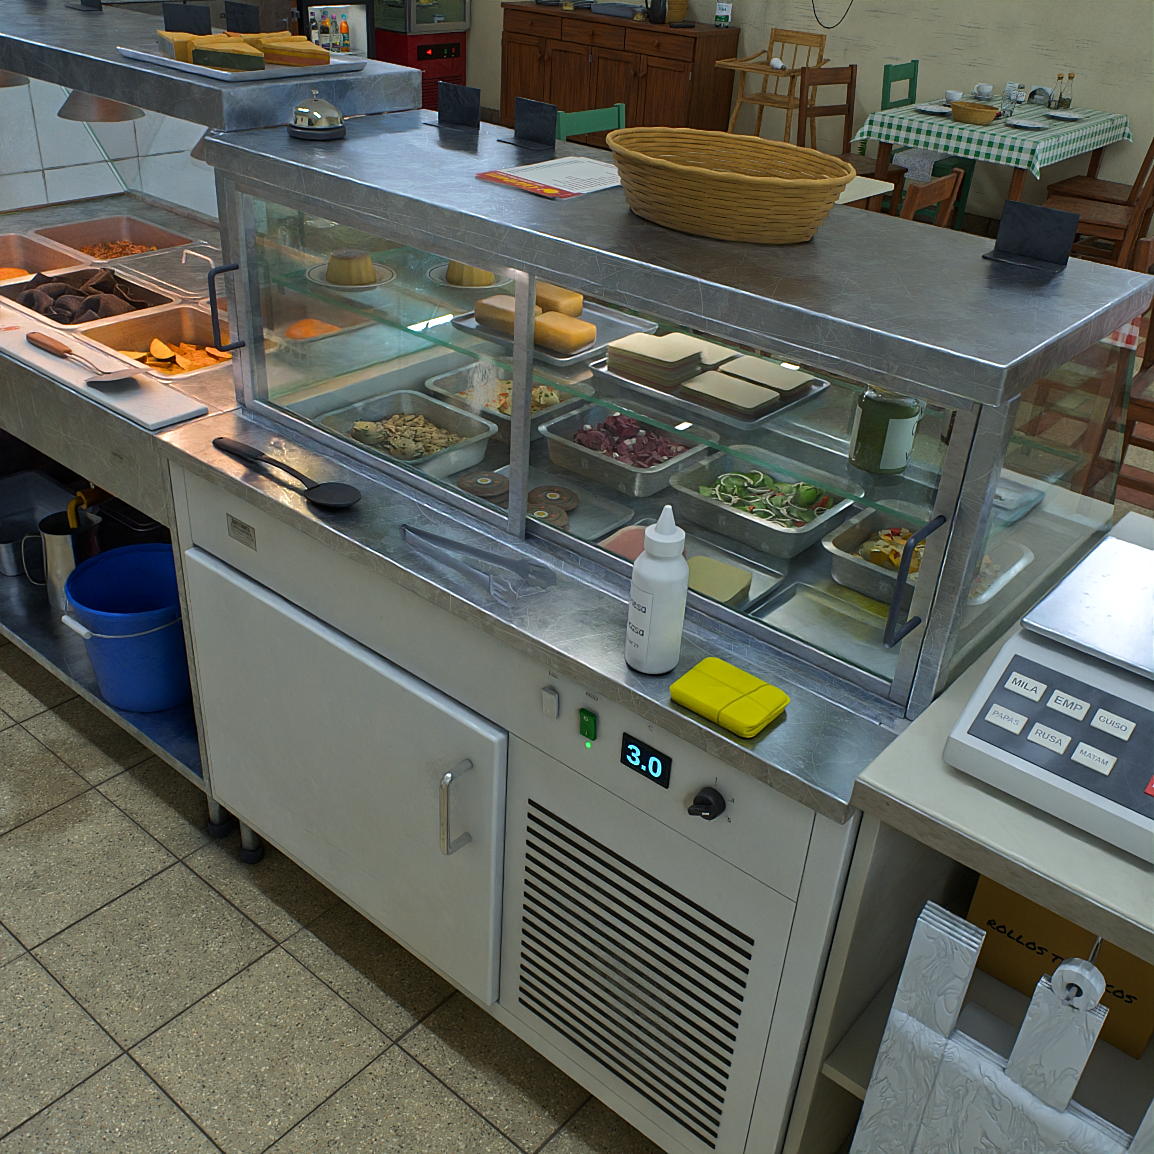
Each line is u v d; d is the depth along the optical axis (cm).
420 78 195.4
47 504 301.7
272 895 219.2
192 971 203.4
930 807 111.5
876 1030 145.2
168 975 202.4
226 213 177.1
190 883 220.6
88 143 376.2
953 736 113.6
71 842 227.8
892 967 151.2
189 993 199.5
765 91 708.3
